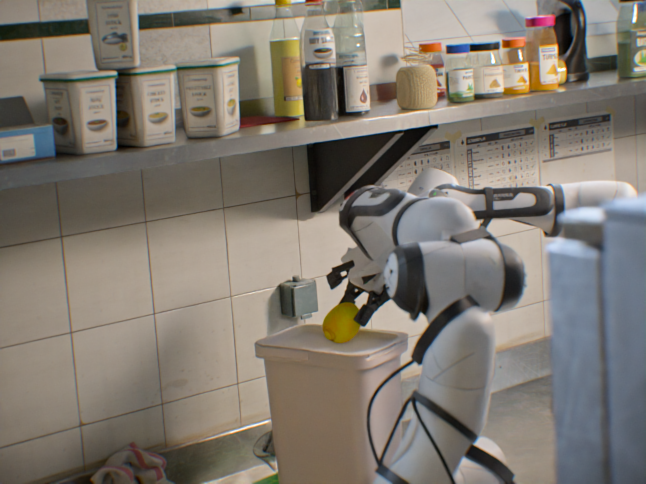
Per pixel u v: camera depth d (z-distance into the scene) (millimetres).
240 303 3140
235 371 3148
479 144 3551
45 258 2832
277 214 3181
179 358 3053
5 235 2773
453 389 2078
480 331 2062
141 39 2922
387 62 3341
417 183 2895
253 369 3179
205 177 3052
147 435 3020
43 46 2787
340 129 2839
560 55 3477
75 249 2872
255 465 3157
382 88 3334
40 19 2777
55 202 2834
